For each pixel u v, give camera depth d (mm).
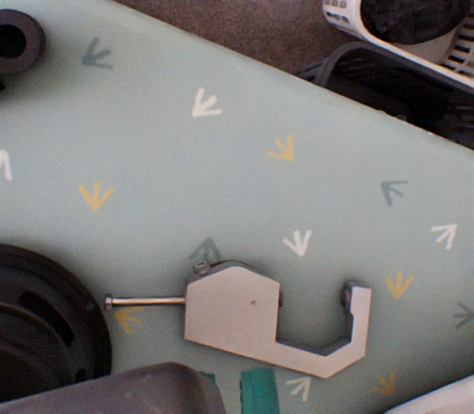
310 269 322
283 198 313
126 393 53
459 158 327
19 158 286
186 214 305
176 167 300
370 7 1143
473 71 1147
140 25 287
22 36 277
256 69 301
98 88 287
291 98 305
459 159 327
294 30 1180
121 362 311
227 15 1152
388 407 344
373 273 329
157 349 314
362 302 316
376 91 1226
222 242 311
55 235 295
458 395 319
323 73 946
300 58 1191
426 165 324
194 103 296
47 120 285
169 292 310
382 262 329
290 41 1182
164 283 309
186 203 304
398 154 320
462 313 343
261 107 303
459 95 1030
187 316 299
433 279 336
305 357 315
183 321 303
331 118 310
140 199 299
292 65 1191
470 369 350
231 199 308
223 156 303
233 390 325
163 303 298
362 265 327
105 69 286
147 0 1122
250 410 204
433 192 327
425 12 1121
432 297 338
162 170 299
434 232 331
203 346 318
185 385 54
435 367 346
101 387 54
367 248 326
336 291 327
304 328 327
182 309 306
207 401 56
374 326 334
